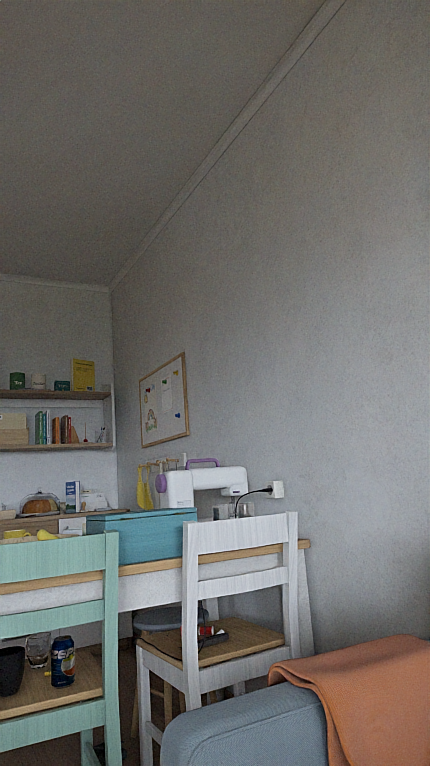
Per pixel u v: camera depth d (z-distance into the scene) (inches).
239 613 88.61
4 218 119.13
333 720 32.45
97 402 153.20
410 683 36.37
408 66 59.60
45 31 72.43
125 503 144.30
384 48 63.02
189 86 84.26
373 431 62.57
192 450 107.18
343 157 68.95
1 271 146.17
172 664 61.63
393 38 61.78
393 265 60.63
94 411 152.79
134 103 87.03
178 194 114.47
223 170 99.08
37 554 50.95
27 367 146.47
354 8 68.00
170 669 62.32
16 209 115.84
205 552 60.20
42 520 124.13
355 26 67.72
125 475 145.10
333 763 32.31
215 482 80.47
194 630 59.05
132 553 61.06
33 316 150.39
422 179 57.31
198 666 60.11
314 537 71.69
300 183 77.21
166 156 101.43
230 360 94.25
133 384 141.58
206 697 94.80
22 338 147.56
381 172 62.79
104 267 148.59
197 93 85.88
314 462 72.21
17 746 48.97
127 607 59.92
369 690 34.67
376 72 64.08
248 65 80.94
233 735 31.04
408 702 35.75
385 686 35.35
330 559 68.63
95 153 98.96
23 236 127.84
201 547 60.14
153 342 129.13
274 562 70.26
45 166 101.69
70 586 57.53
